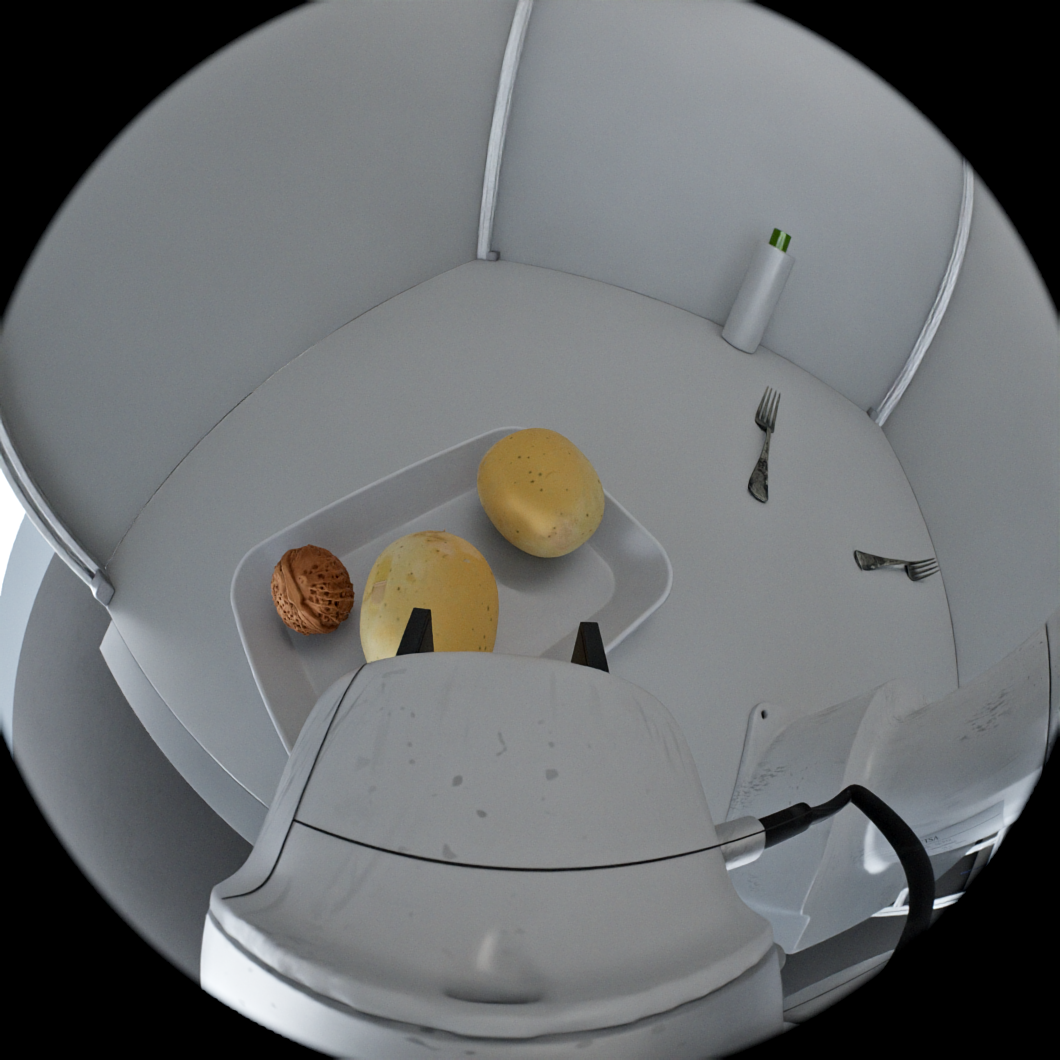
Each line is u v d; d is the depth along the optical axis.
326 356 0.315
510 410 0.285
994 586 0.145
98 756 0.313
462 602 0.130
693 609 0.202
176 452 0.207
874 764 0.075
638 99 0.246
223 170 0.094
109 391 0.113
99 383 0.100
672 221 0.417
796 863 0.067
